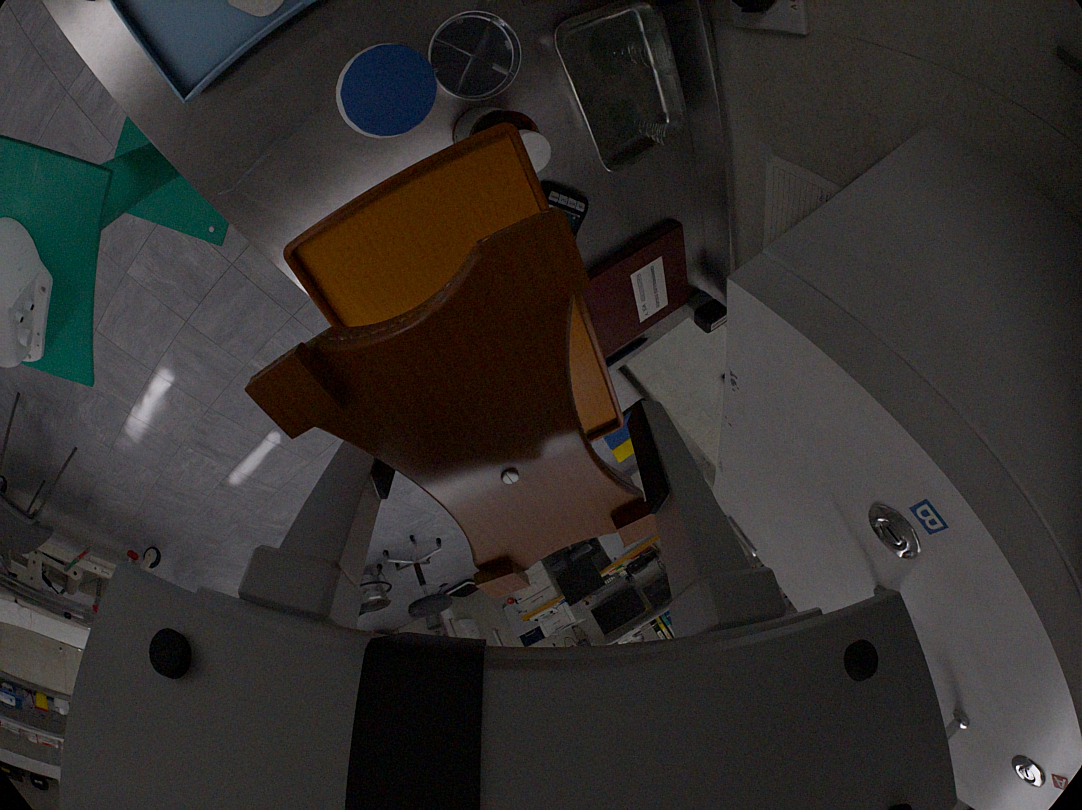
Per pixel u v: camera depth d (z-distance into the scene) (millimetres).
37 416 643
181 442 1207
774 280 141
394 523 2388
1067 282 57
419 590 3460
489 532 93
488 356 63
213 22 121
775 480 233
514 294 53
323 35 189
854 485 138
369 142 276
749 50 249
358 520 67
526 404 71
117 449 1010
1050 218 68
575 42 277
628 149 383
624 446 1960
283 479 1658
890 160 143
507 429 74
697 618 59
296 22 169
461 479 79
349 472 72
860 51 151
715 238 527
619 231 475
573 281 54
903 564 116
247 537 1797
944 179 120
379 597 2408
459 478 79
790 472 203
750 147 356
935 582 93
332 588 52
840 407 124
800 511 216
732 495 371
